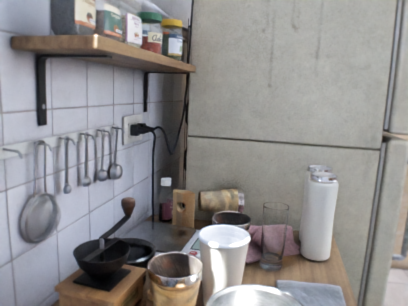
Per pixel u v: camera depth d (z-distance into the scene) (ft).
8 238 1.621
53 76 1.858
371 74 2.912
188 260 1.800
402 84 2.873
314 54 2.980
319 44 2.958
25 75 1.648
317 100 3.040
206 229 2.024
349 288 2.227
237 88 3.167
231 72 3.154
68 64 1.979
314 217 2.532
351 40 2.899
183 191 3.023
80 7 1.514
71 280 1.610
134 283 1.634
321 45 2.956
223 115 3.236
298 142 3.138
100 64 2.330
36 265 1.836
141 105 3.081
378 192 3.100
